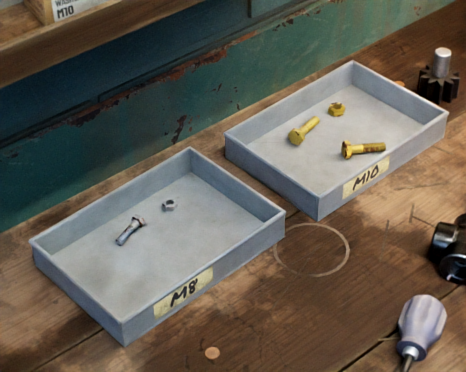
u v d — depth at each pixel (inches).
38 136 35.79
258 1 40.55
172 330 32.98
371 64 45.18
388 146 40.22
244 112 42.52
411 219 36.93
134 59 37.72
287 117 41.56
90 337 32.86
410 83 43.91
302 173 39.02
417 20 48.09
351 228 36.64
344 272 34.88
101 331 33.03
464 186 38.34
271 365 31.73
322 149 40.18
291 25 42.02
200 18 38.94
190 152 38.52
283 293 34.15
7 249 36.25
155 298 32.29
